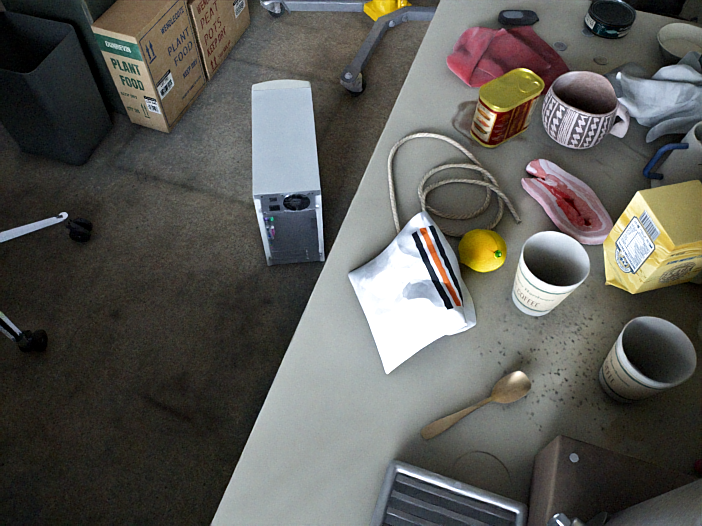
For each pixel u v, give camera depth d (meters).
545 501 0.523
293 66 2.343
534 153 0.863
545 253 0.696
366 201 0.806
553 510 0.507
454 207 0.803
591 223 0.774
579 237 0.762
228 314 1.711
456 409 0.644
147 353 1.638
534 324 0.704
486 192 0.819
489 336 0.694
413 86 0.942
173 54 1.988
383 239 0.771
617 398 0.645
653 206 0.620
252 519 0.577
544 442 0.625
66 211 1.914
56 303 1.722
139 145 2.086
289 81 1.746
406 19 2.408
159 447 1.493
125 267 1.796
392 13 2.390
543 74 0.945
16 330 1.545
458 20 1.044
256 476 0.600
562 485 0.519
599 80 0.856
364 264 0.748
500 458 0.614
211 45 2.217
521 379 0.649
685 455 0.619
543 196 0.800
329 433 0.626
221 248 1.842
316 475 0.602
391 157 0.845
